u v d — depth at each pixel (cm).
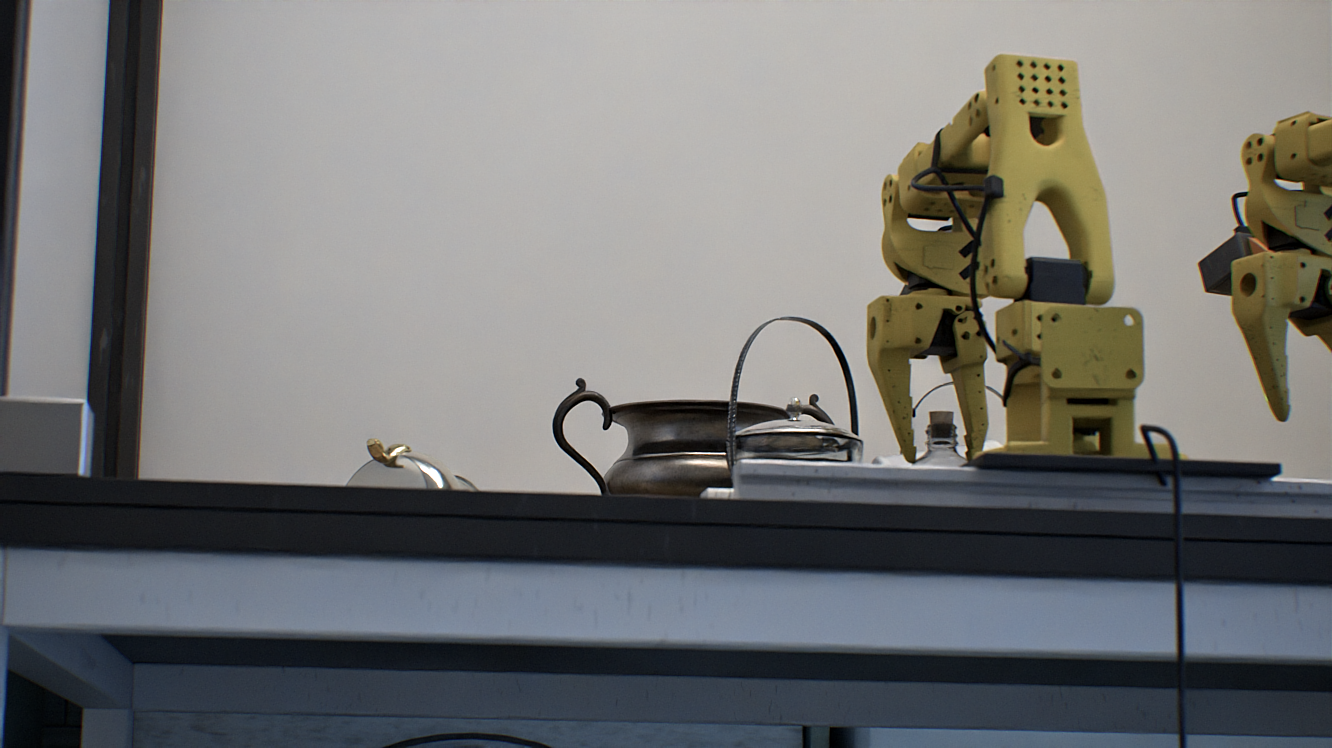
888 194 156.0
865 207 214.9
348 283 208.2
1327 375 217.6
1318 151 151.0
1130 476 122.4
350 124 210.5
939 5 218.9
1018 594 120.5
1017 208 137.6
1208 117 220.3
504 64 213.1
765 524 118.4
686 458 166.7
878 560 118.9
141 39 205.4
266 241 207.9
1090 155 140.0
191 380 205.2
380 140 210.6
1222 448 215.3
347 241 208.8
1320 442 216.5
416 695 198.6
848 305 213.3
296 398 206.0
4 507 114.2
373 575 116.8
